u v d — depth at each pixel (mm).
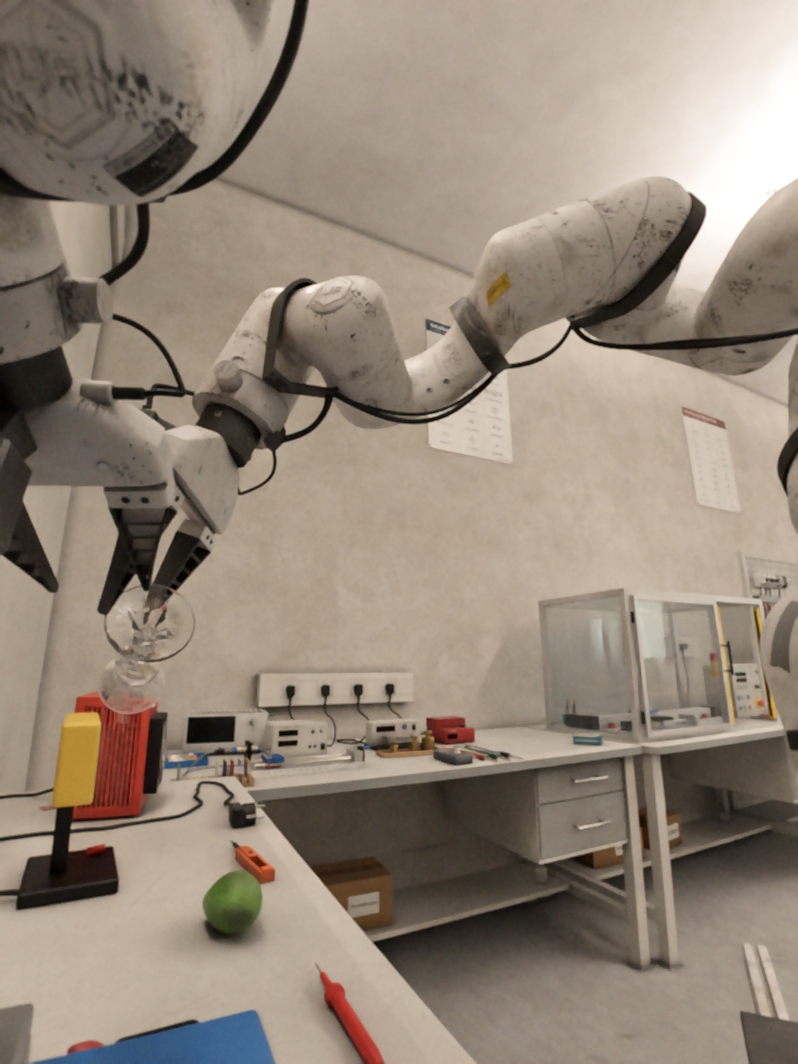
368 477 2614
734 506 4090
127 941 506
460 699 2561
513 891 2092
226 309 2469
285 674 2141
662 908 1865
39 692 1796
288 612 2272
